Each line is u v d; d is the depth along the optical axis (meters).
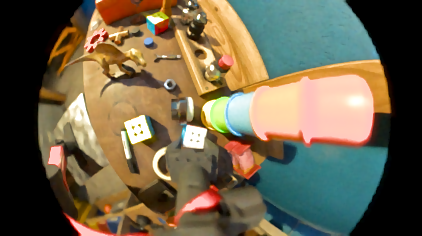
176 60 0.269
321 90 0.054
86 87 0.133
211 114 0.252
